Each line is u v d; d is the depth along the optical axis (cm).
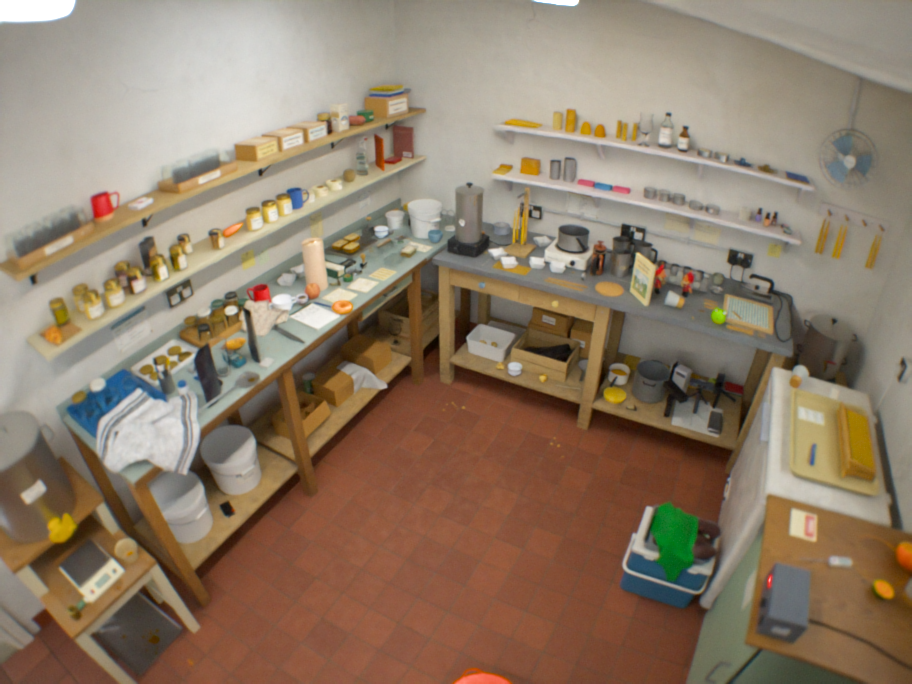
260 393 309.3
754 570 157.7
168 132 208.8
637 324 343.2
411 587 233.8
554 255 305.5
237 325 248.0
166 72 197.0
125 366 218.1
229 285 267.8
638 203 286.6
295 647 204.0
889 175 223.5
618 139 284.2
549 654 203.8
